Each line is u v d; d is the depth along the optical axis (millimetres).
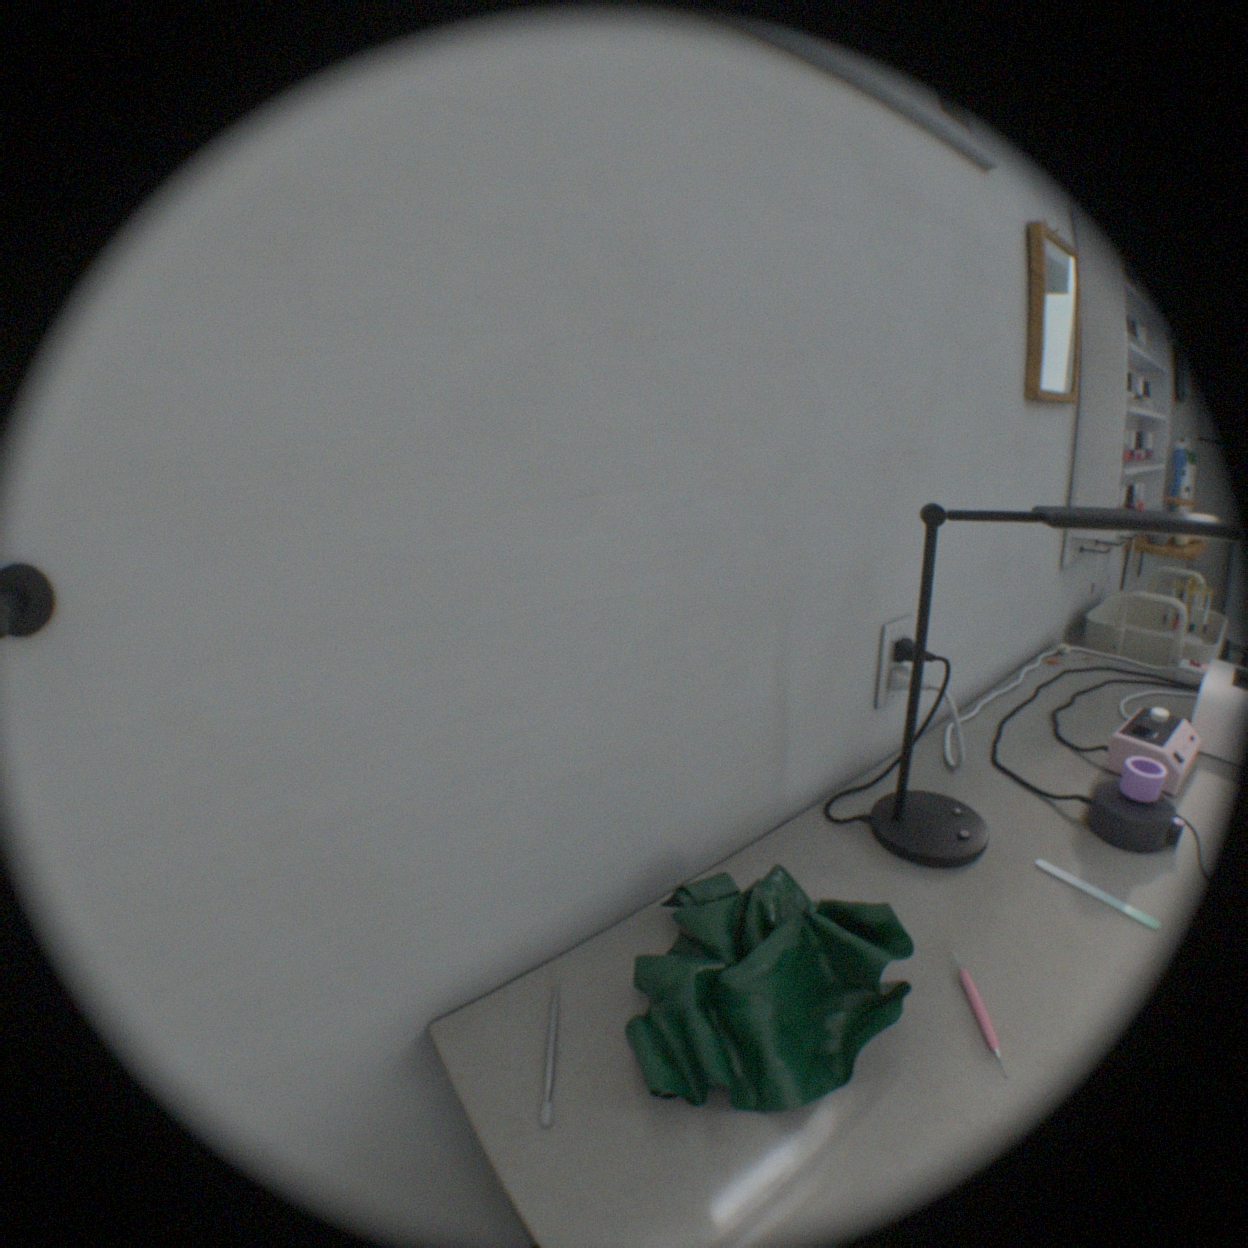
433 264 314
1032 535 914
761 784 619
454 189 308
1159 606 1197
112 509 256
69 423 234
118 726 279
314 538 317
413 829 396
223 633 301
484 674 398
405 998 425
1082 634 1251
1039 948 446
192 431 269
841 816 661
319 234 276
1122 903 467
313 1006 381
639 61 343
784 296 471
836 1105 352
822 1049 385
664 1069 362
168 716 293
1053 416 871
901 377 593
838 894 545
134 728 284
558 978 474
